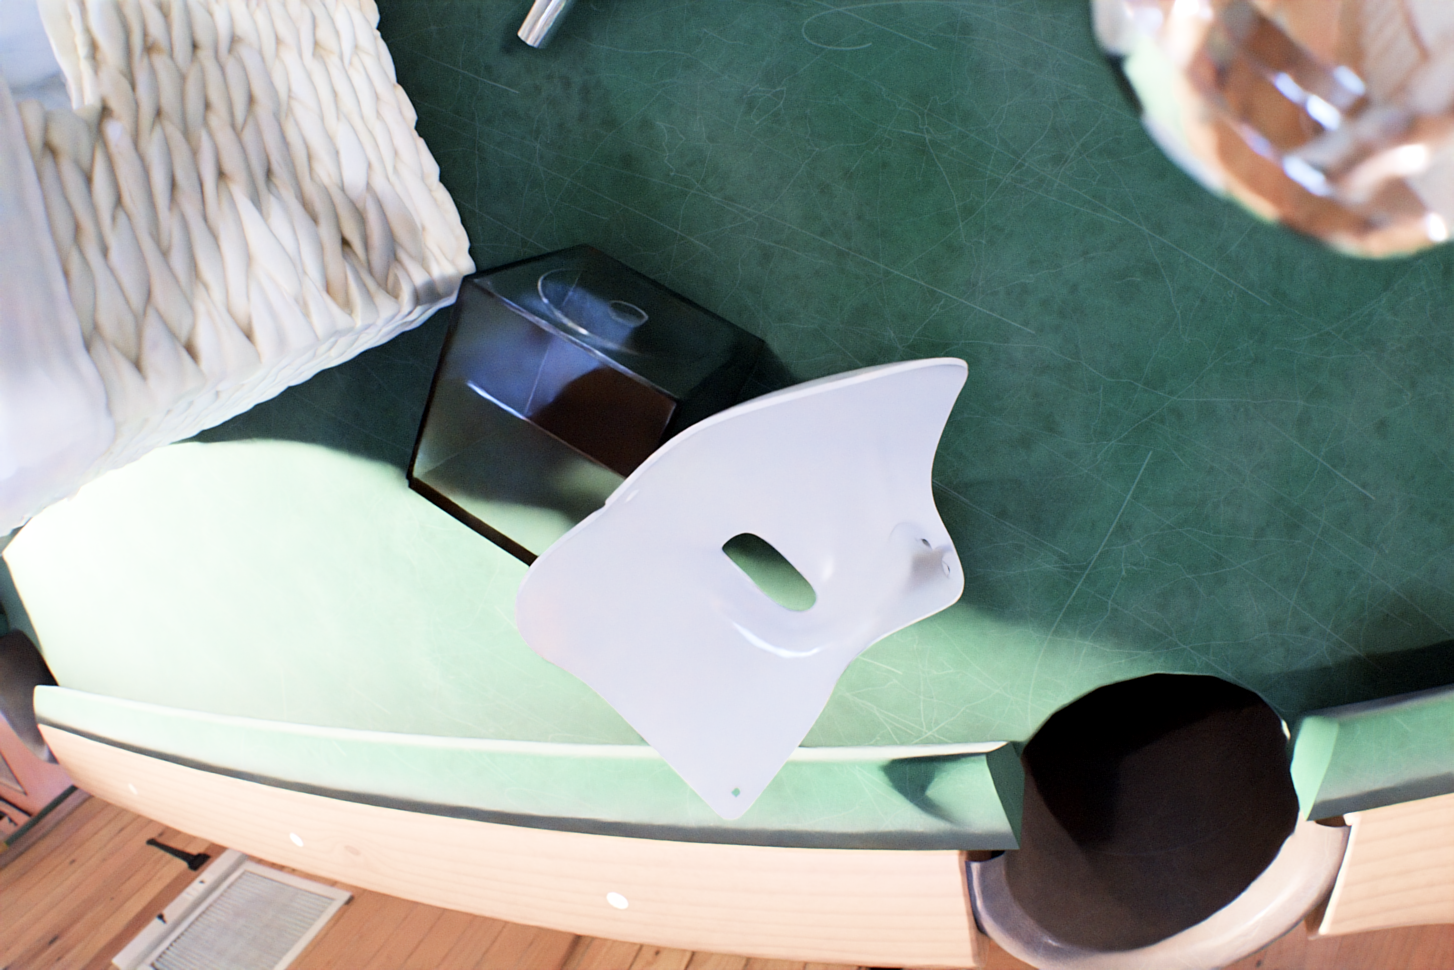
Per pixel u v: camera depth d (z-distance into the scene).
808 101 0.254
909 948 0.317
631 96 0.272
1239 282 0.230
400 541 0.386
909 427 0.248
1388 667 0.252
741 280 0.285
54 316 0.147
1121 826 0.367
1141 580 0.276
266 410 0.386
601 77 0.272
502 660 0.392
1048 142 0.235
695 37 0.257
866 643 0.285
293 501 0.403
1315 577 0.253
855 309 0.276
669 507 0.242
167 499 0.447
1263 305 0.230
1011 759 0.310
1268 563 0.258
